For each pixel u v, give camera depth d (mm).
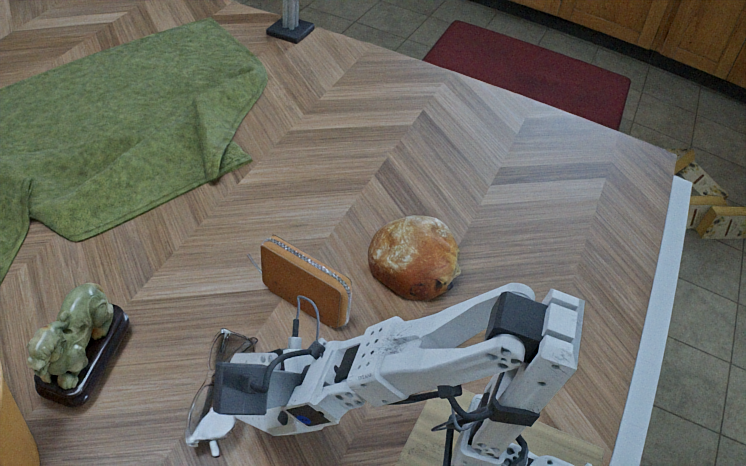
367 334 467
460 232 793
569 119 975
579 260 779
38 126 857
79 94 912
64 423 579
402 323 452
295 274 656
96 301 596
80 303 581
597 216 835
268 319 684
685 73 2523
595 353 688
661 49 2427
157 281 703
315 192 818
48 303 669
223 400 442
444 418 604
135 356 637
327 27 2513
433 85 1001
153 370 629
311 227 777
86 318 583
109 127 866
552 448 590
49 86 921
